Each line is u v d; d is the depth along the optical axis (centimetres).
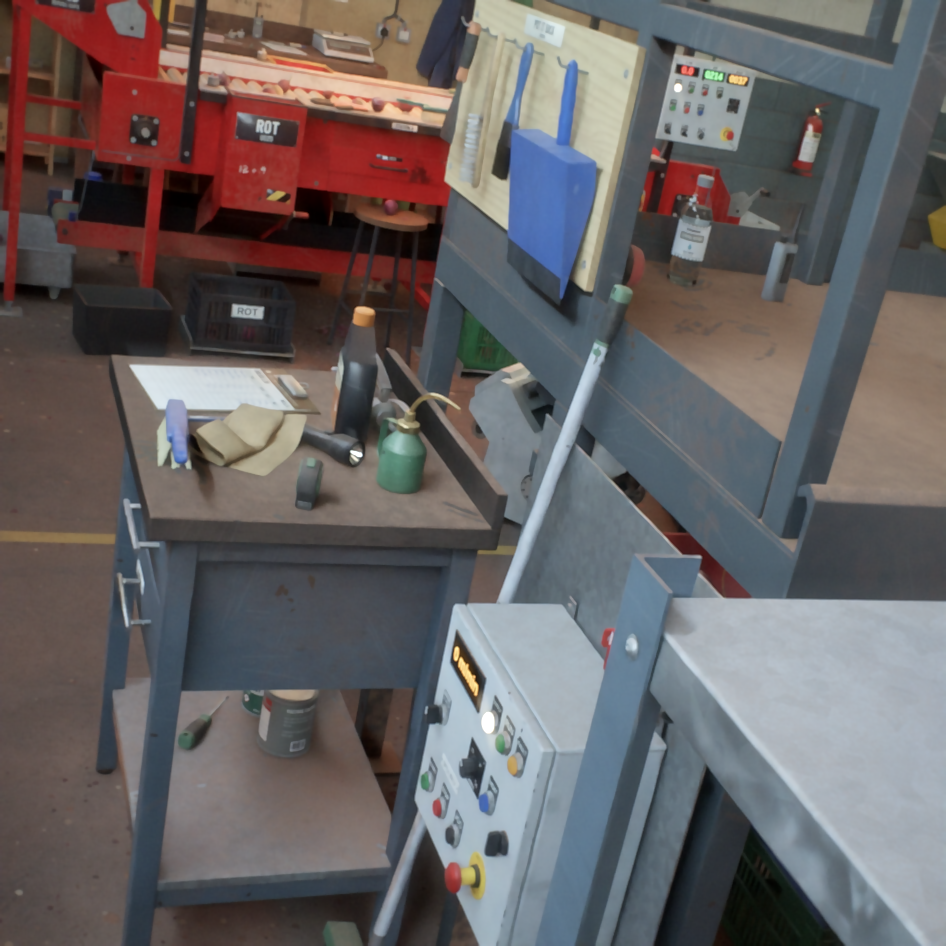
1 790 275.2
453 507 223.3
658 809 172.7
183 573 206.7
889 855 48.6
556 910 69.8
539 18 225.0
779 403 208.8
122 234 570.3
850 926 48.1
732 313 258.8
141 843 224.5
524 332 229.4
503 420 439.7
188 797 251.4
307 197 644.2
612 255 203.5
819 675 60.5
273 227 566.5
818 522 152.3
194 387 248.5
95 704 309.2
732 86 581.8
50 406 463.6
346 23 834.0
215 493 209.6
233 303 538.0
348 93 640.6
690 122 582.1
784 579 155.7
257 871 236.6
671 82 571.6
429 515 218.4
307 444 235.6
